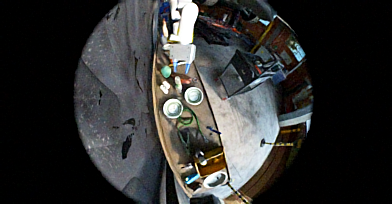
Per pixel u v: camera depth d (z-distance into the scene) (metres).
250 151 0.969
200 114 0.354
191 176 0.218
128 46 0.118
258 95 1.549
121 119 0.099
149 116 0.343
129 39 0.113
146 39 0.302
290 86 1.500
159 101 0.354
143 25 0.179
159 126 0.284
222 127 1.154
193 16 0.164
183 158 0.262
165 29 0.500
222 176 0.207
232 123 1.196
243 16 0.893
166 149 0.254
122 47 0.089
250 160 0.869
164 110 0.319
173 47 0.263
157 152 0.263
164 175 0.181
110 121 0.060
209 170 0.211
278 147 0.903
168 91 0.379
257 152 0.942
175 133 0.307
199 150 0.262
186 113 0.349
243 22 2.391
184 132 0.314
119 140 0.069
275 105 1.561
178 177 0.193
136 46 0.182
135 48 0.178
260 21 1.272
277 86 2.104
